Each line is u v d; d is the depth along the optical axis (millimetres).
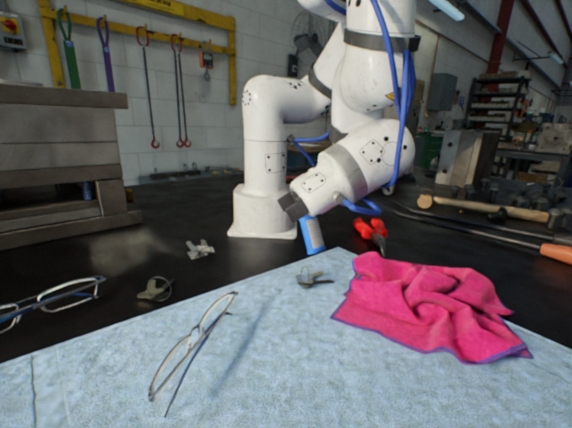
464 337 307
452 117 6825
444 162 1143
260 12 2808
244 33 2748
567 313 383
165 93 2401
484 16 6254
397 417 233
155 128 2415
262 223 565
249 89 518
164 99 2407
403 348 305
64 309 346
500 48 7423
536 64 10854
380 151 362
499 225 660
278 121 536
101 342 294
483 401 250
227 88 2768
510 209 767
